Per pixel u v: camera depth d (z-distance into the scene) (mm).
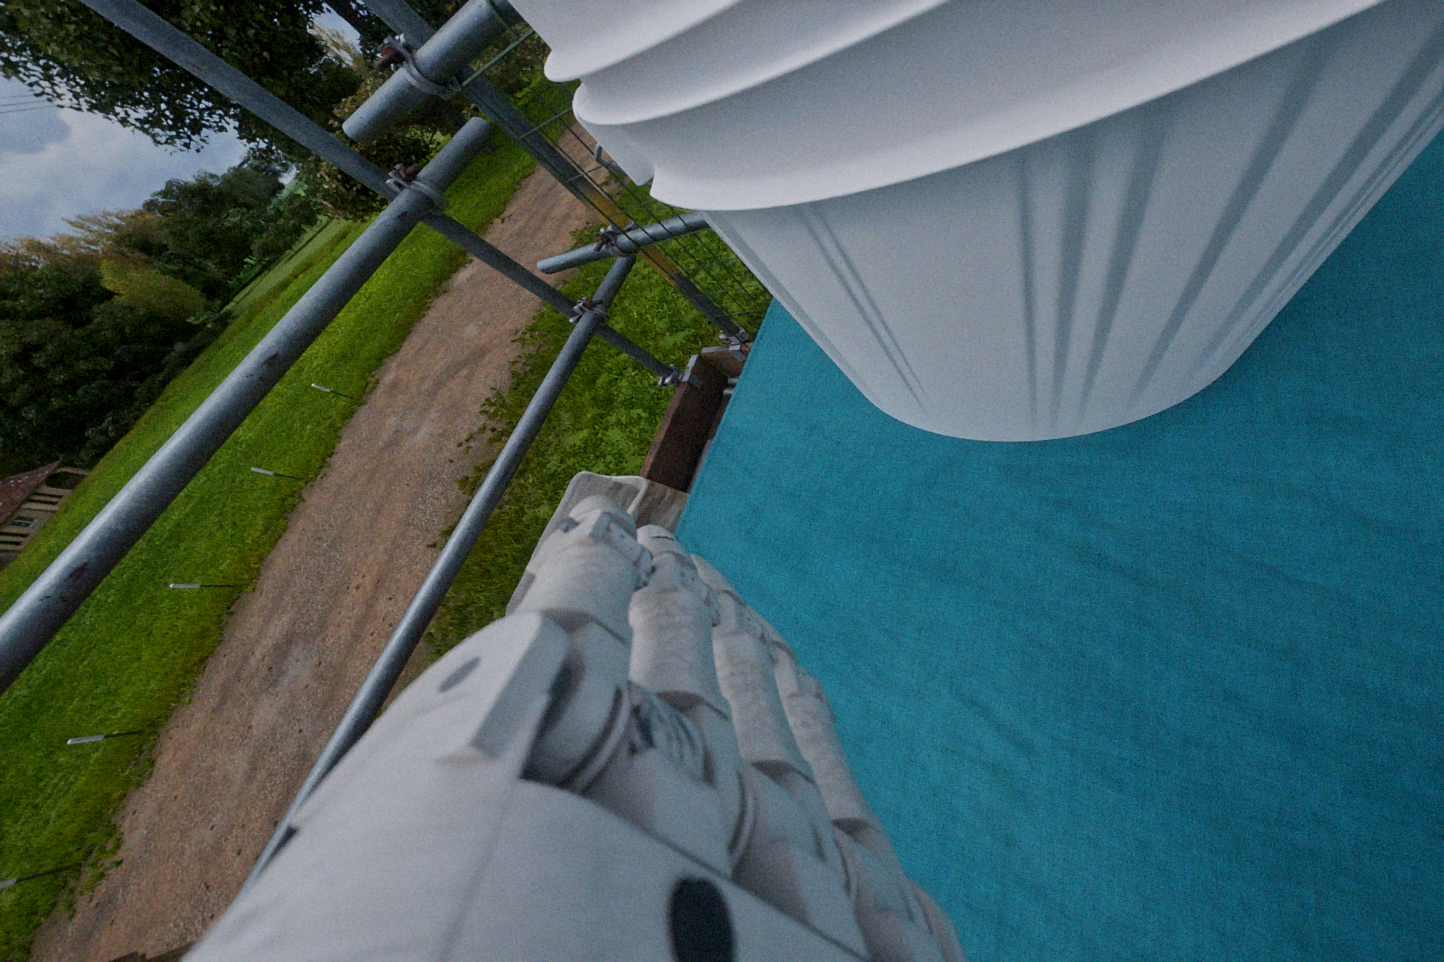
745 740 63
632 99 136
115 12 596
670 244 7799
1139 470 278
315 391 13835
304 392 14592
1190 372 241
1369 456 234
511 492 6154
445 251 15441
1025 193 124
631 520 91
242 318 41129
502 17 604
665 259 1149
